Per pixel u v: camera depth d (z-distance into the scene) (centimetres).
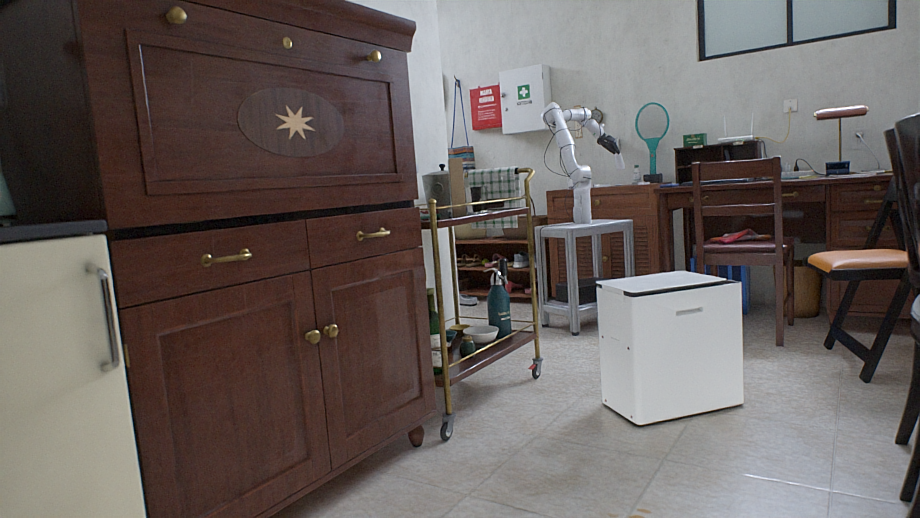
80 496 102.3
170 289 122.5
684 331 202.3
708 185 314.8
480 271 471.7
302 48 151.5
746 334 302.6
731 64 356.6
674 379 202.9
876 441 179.2
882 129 321.1
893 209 254.4
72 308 101.3
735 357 209.3
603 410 218.6
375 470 184.8
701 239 293.9
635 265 367.2
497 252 460.8
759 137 344.1
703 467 171.5
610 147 385.8
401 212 184.3
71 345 101.1
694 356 204.4
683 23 368.1
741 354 209.9
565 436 199.0
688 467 172.1
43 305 97.7
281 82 146.0
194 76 126.9
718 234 367.0
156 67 120.0
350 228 165.8
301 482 151.3
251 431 138.9
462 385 257.5
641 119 389.8
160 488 120.7
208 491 129.8
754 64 350.0
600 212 374.5
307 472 152.9
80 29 108.4
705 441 187.7
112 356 102.6
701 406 207.0
